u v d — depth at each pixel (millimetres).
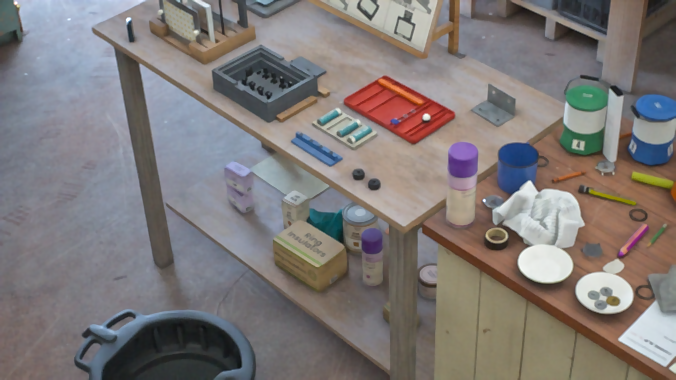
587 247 2210
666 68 4361
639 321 2061
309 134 2626
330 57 2883
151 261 3612
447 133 2607
